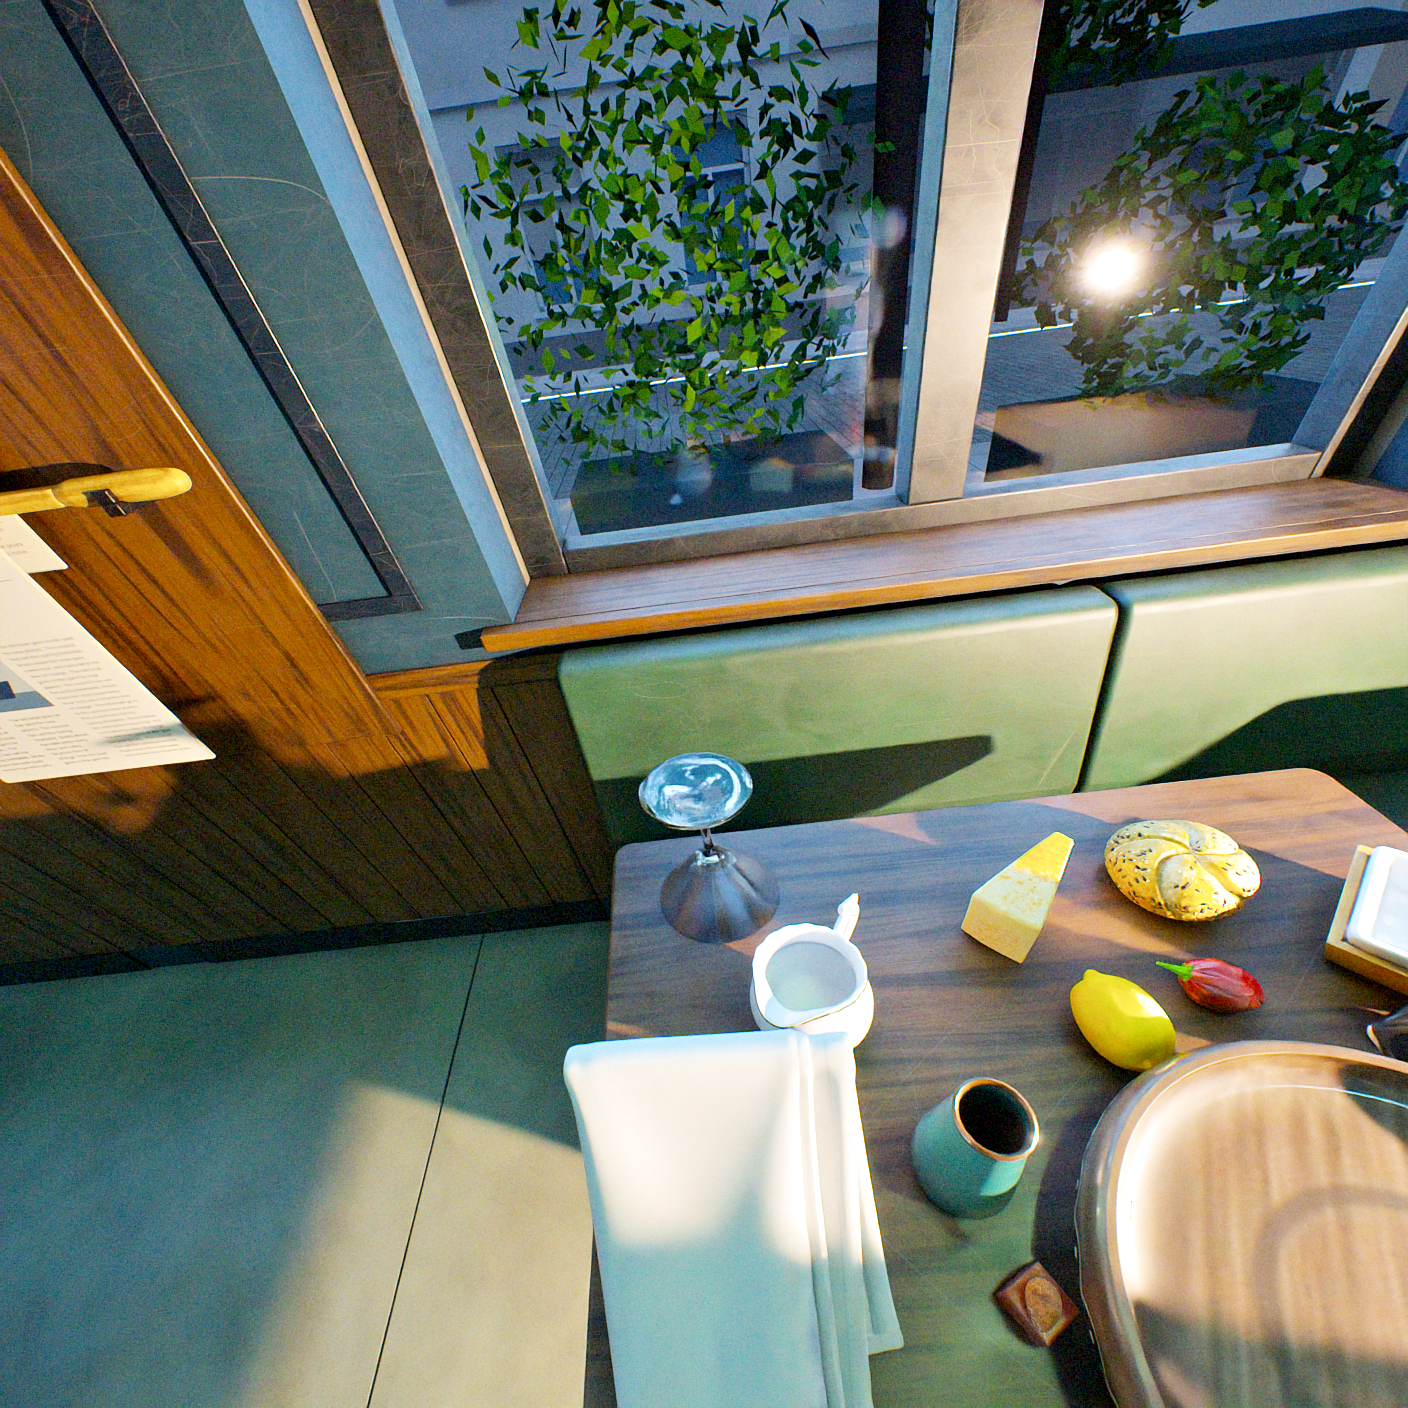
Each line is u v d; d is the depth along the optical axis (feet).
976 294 2.310
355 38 1.779
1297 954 1.510
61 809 3.302
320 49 1.760
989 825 1.943
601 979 4.099
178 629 2.521
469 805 3.479
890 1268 1.138
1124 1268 0.982
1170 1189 1.071
